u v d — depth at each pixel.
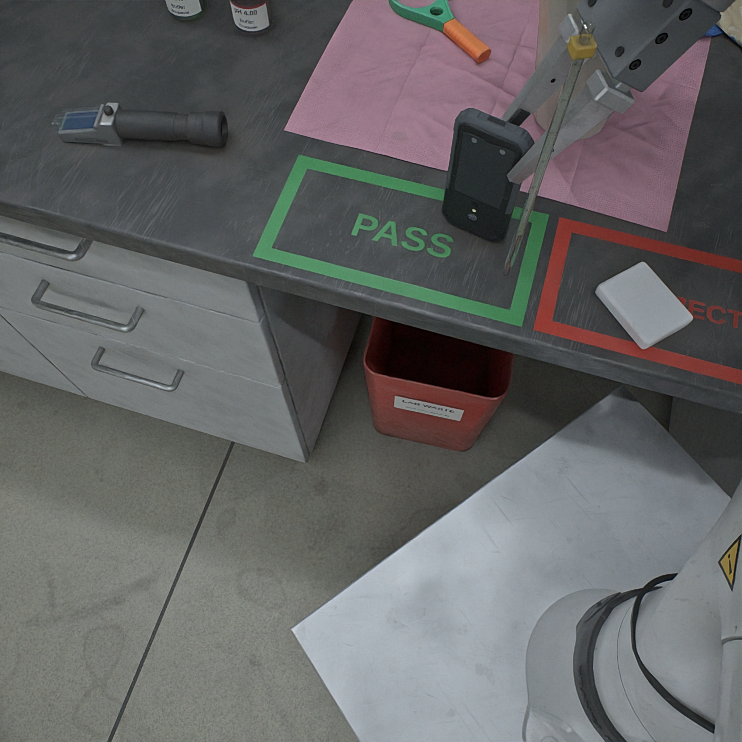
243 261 0.593
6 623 1.310
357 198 0.621
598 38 0.425
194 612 1.317
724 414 1.116
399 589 0.602
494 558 0.614
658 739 0.369
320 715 1.240
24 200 0.622
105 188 0.628
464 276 0.585
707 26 0.394
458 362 1.505
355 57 0.698
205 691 1.258
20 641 1.296
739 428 1.045
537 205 0.617
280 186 0.628
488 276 0.585
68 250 0.768
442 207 0.594
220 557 1.361
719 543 0.317
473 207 0.567
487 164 0.515
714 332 0.560
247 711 1.243
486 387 1.421
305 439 1.251
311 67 0.693
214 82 0.685
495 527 0.625
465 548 0.617
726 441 1.079
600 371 0.565
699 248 0.596
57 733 1.230
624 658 0.394
